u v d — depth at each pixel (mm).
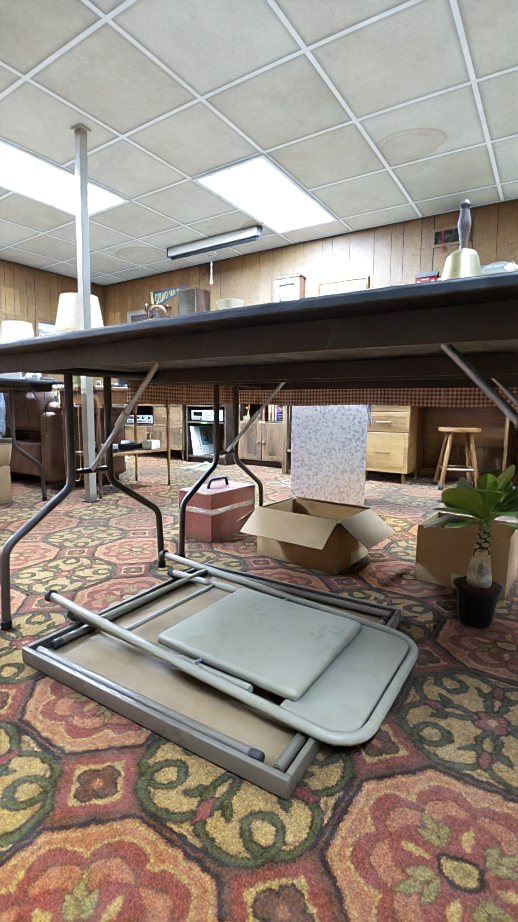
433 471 3864
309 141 2660
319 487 2749
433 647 1126
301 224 3888
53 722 842
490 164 2862
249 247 4505
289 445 4316
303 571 1651
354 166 2936
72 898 530
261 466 4532
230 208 3606
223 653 946
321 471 2734
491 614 1217
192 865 576
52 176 3061
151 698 900
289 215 3704
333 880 557
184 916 513
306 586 1513
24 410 3172
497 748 783
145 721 826
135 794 685
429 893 539
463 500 1172
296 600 1236
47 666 981
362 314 585
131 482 3522
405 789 698
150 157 2849
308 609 1161
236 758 717
